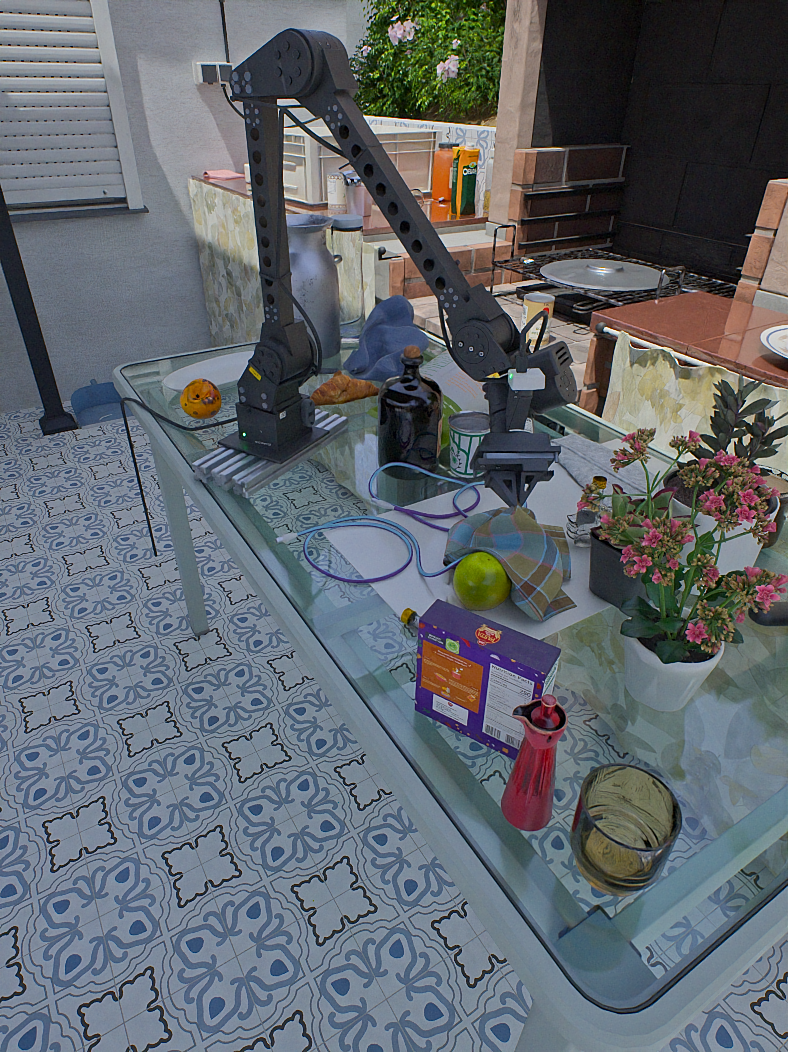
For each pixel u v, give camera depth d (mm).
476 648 612
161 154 2997
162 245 3180
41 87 2650
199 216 3096
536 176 1993
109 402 3264
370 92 3549
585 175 2086
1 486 2601
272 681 1773
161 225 3136
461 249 1988
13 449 2859
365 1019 1137
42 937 1240
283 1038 1113
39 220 2827
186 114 2973
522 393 749
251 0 2895
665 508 794
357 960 1213
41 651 1857
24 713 1676
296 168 2360
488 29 2828
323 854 1379
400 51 3383
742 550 818
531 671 588
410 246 840
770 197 1396
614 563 818
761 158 1809
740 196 1884
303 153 2284
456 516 1023
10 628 1933
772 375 1044
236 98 845
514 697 615
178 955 1217
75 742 1604
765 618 732
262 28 2966
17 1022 1129
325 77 798
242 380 1086
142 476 2677
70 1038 1111
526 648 605
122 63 2766
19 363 3103
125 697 1722
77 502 2508
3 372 3086
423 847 1394
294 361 1043
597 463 1145
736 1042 1115
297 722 1661
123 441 2932
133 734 1626
